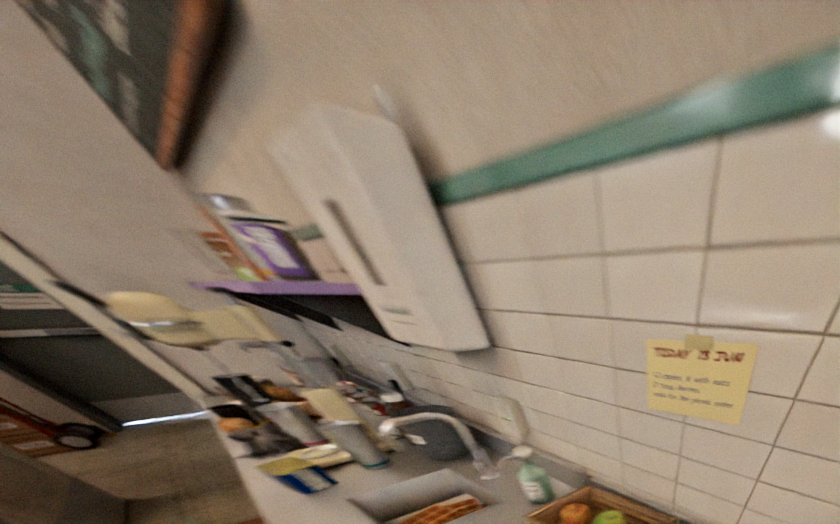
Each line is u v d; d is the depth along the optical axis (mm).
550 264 419
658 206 299
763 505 492
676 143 258
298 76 466
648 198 300
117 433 2987
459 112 358
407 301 521
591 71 266
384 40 353
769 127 225
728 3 204
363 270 539
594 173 313
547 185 349
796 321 297
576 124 299
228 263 858
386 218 424
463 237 481
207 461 2539
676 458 540
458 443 931
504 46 291
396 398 911
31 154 954
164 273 1213
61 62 915
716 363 371
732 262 295
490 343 642
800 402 347
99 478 2295
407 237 448
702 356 376
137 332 596
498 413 788
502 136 348
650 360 426
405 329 604
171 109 713
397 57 357
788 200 244
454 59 323
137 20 551
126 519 1901
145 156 1068
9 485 1483
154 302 581
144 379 3082
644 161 282
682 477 567
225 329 660
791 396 348
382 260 479
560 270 416
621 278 372
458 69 328
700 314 346
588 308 432
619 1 231
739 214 268
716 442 460
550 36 267
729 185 259
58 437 2552
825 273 261
